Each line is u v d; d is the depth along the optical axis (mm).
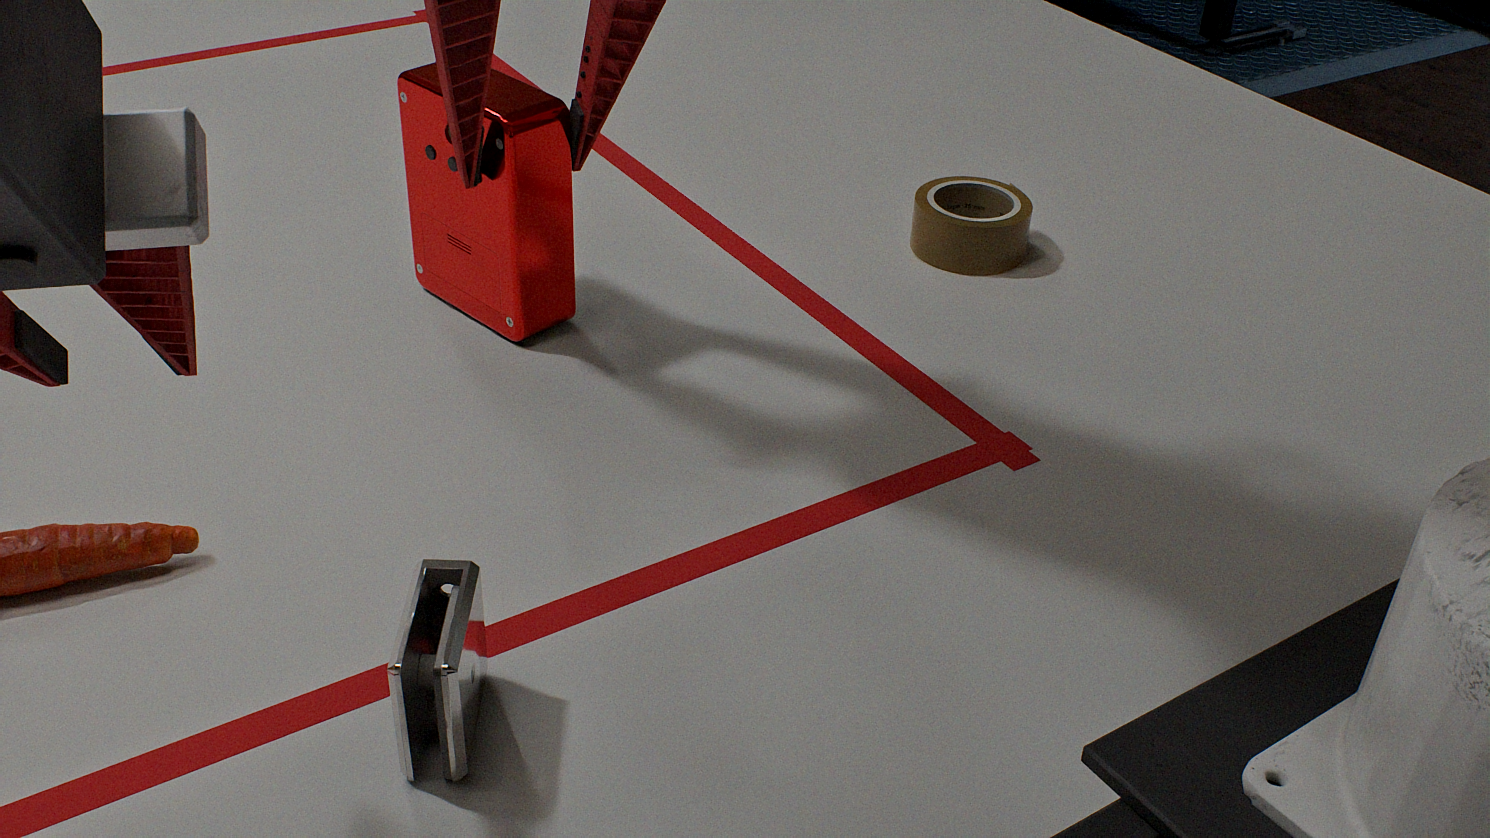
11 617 473
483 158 581
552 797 421
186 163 268
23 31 221
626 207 732
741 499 540
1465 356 648
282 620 477
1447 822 326
